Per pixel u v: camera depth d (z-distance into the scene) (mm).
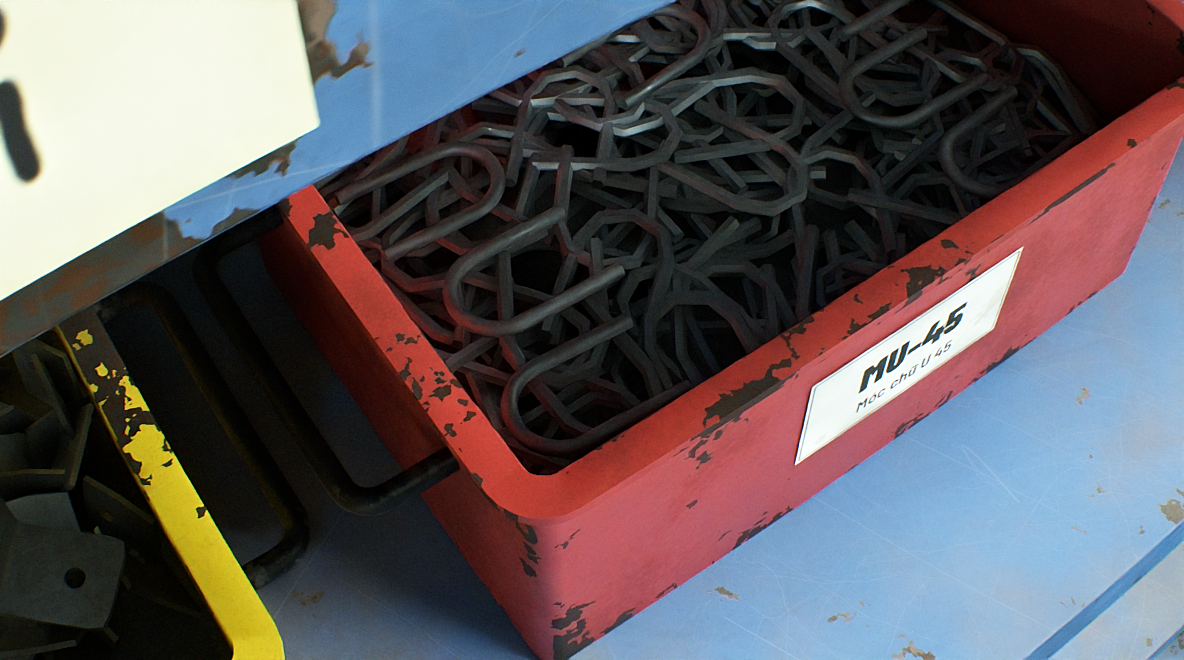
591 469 362
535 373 437
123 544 403
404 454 477
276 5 78
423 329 463
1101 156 424
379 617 467
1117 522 486
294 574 475
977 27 534
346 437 506
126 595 436
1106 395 516
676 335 455
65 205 78
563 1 94
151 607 434
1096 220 479
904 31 529
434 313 476
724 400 374
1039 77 528
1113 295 543
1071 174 419
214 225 89
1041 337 531
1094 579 474
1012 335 505
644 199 489
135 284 445
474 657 459
